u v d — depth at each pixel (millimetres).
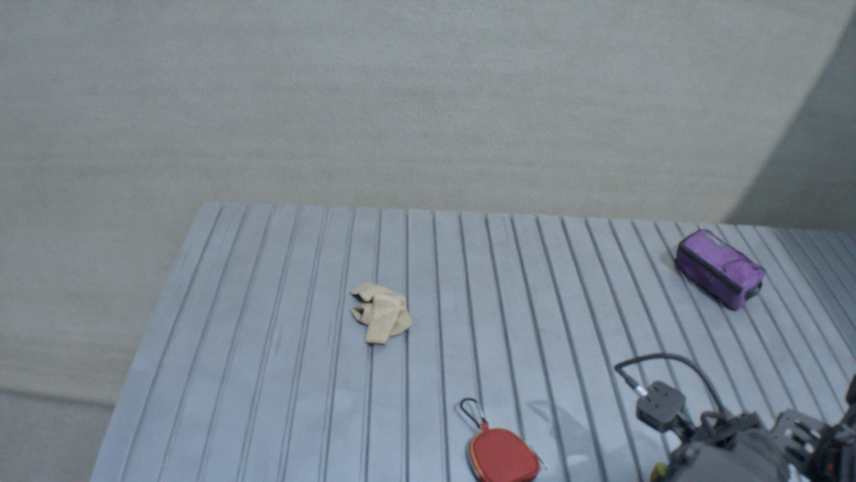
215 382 815
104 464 683
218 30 1060
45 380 1703
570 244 1137
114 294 1468
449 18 1069
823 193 1343
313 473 714
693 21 1071
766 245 1175
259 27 1062
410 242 1102
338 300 969
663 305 1001
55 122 1150
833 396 831
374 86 1150
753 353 913
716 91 1168
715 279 998
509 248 1105
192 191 1282
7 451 1557
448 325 939
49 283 1439
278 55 1100
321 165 1257
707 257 1018
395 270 1037
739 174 1302
